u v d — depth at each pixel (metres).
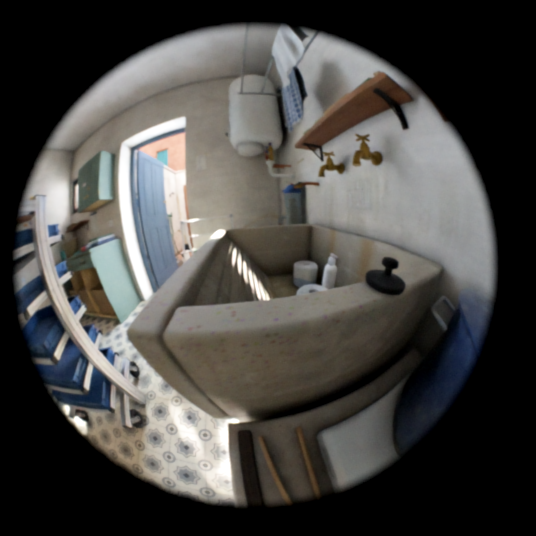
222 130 1.002
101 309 1.030
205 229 1.360
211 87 0.719
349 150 0.357
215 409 0.158
